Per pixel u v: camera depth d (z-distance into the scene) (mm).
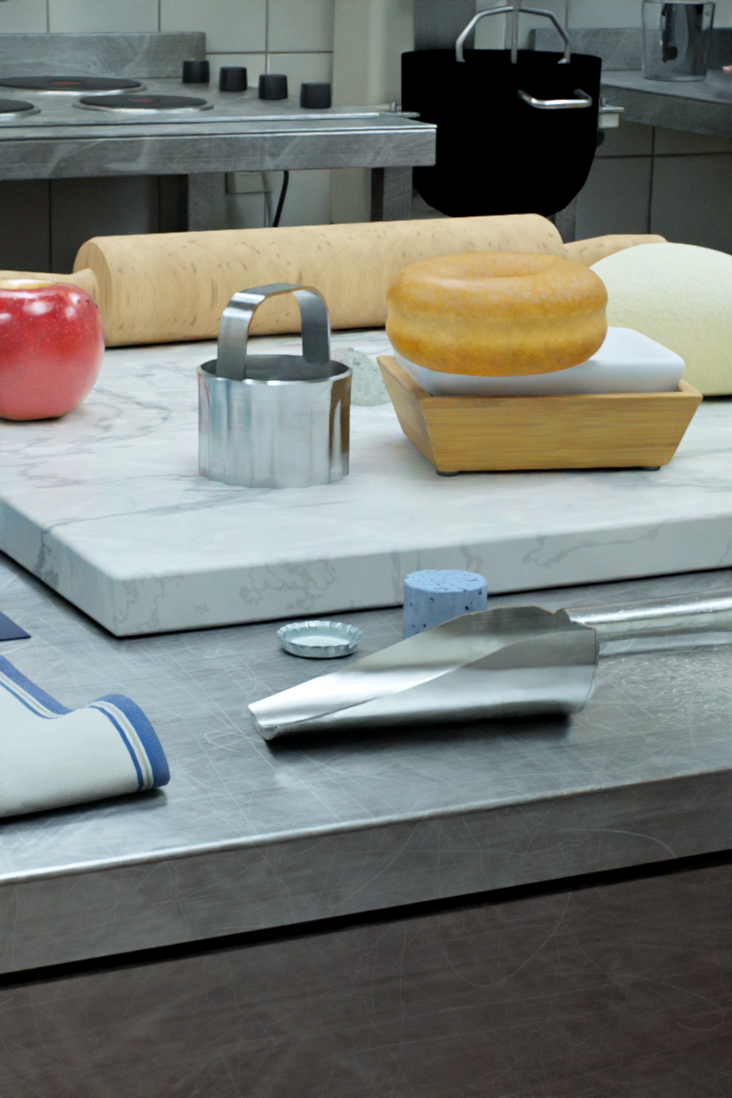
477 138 3157
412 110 3210
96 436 1164
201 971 871
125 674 908
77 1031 855
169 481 1082
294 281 1396
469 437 1092
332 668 919
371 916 1167
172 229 3510
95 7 3389
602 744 845
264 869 764
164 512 1030
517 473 1109
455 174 3185
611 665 930
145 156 2743
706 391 1260
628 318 1250
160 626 952
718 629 878
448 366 1060
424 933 907
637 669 926
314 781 805
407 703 832
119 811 776
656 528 1039
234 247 1385
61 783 769
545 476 1105
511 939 924
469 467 1100
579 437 1102
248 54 3499
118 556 963
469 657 888
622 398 1096
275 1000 886
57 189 3425
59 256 3448
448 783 806
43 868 732
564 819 808
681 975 962
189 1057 876
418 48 3365
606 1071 957
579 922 935
